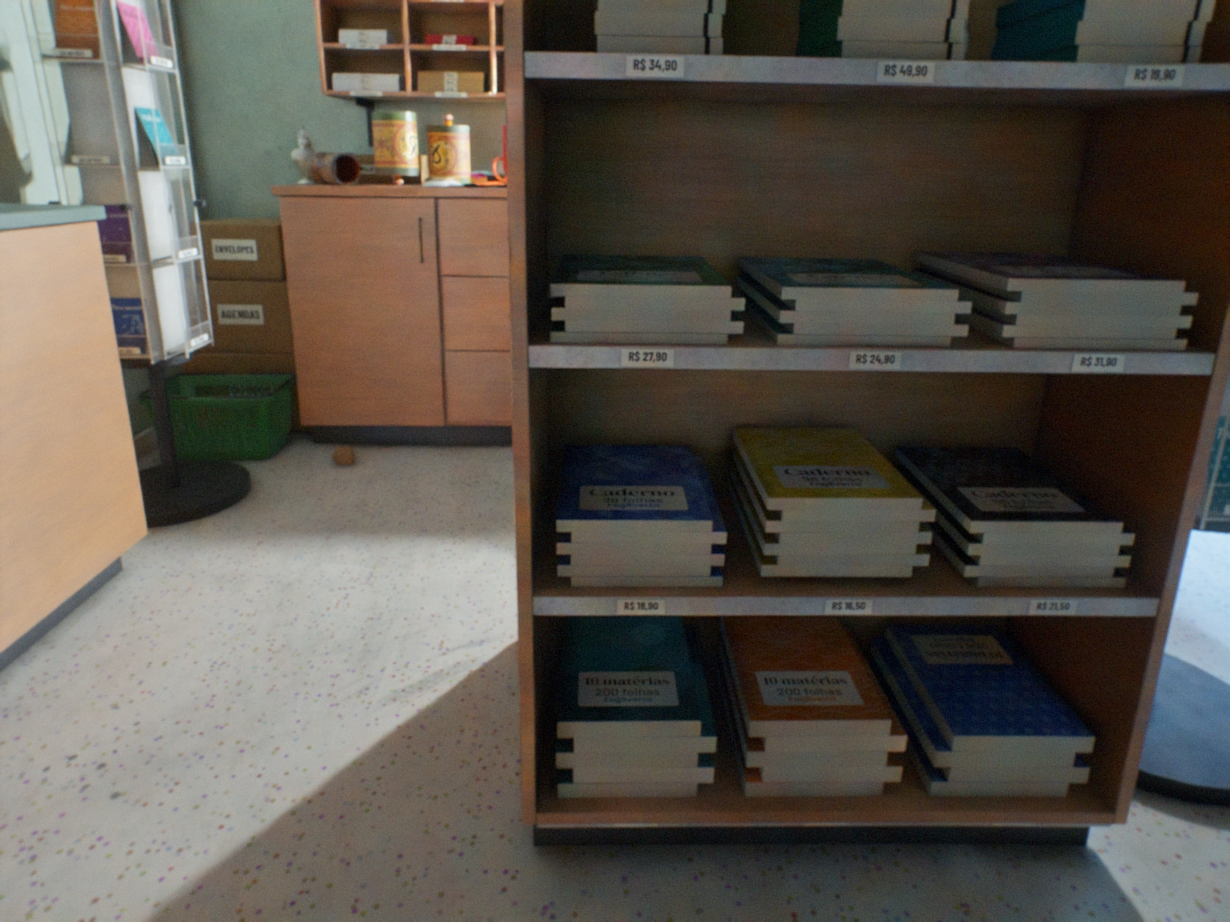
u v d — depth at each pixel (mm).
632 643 1260
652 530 1005
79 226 1646
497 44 2769
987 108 1160
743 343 938
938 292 918
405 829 1193
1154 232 1036
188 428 2783
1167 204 1014
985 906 1091
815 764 1112
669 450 1244
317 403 2672
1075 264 1066
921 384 1276
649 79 832
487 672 1560
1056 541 1024
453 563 1978
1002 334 934
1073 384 1209
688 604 1007
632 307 914
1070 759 1121
